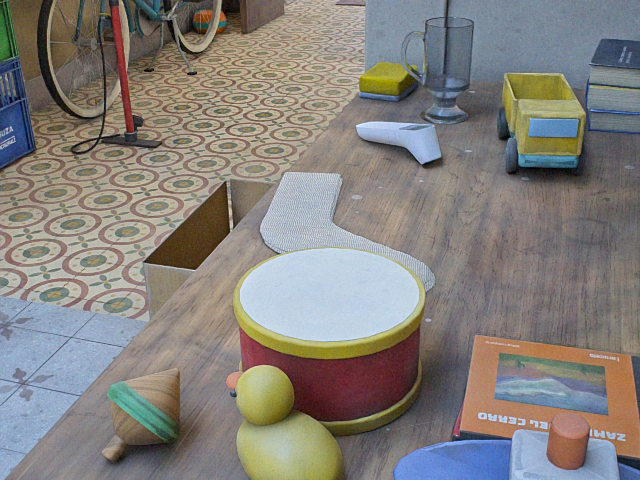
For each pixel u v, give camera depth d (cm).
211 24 461.7
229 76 415.3
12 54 303.9
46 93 376.4
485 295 75.7
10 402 182.9
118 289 226.6
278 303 59.8
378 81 127.7
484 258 82.1
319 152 109.1
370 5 139.4
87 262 240.9
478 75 140.8
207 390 63.7
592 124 114.6
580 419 46.3
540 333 70.0
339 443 58.0
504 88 111.4
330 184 98.0
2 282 231.1
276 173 299.7
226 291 77.1
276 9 532.3
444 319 72.2
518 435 48.9
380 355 56.8
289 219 89.5
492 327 70.9
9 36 300.8
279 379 52.6
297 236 85.8
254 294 61.0
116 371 66.1
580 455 45.9
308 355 55.5
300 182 98.7
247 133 338.7
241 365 64.5
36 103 370.3
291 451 51.0
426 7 136.6
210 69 427.6
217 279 79.1
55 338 205.4
